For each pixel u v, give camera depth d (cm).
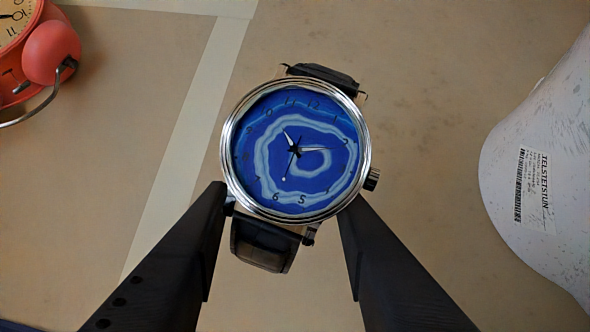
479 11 38.2
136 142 31.3
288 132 12.2
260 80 34.1
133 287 8.5
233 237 12.5
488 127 31.7
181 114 32.5
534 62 35.1
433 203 28.7
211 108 32.7
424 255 26.9
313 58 35.2
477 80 34.0
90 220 28.2
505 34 36.7
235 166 12.1
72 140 31.5
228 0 38.9
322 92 12.1
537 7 38.6
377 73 34.4
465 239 27.4
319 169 12.1
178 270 9.2
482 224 27.9
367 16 37.7
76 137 31.6
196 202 12.6
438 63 34.9
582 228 22.3
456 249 27.1
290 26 37.1
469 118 32.2
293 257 12.4
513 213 26.1
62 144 31.3
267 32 36.8
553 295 25.4
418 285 8.8
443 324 7.6
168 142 31.3
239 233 12.3
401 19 37.5
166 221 28.2
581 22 37.7
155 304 8.0
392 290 8.7
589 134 19.8
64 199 29.0
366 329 9.5
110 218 28.3
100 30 37.3
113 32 37.1
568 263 24.1
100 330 7.2
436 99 33.1
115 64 35.2
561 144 21.8
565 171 21.9
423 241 27.4
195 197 29.1
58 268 26.5
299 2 38.7
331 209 11.7
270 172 12.1
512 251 26.9
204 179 29.7
